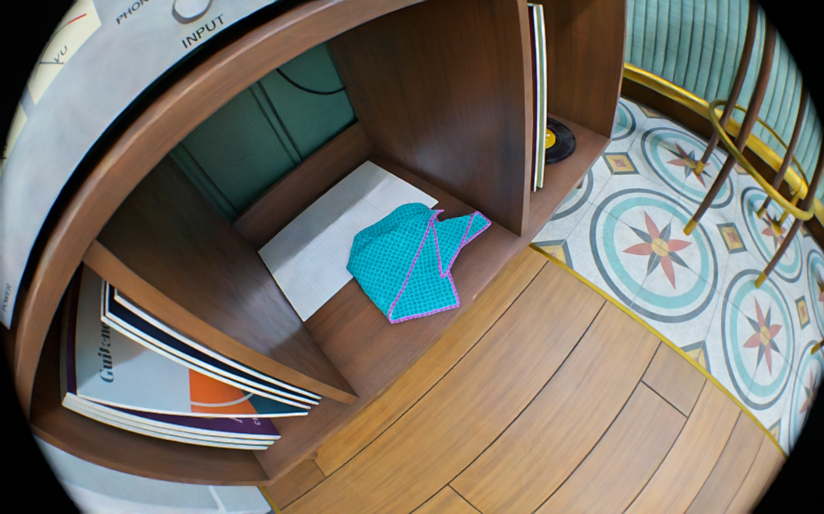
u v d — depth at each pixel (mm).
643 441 366
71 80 59
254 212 539
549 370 495
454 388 519
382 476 449
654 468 327
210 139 448
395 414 513
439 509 397
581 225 640
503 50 242
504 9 203
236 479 268
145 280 121
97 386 141
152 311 130
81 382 125
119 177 83
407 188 572
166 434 208
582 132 566
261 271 478
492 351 541
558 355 505
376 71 419
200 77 91
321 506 425
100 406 135
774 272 398
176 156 418
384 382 386
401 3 128
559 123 591
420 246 469
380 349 413
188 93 90
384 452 475
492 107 314
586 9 361
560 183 502
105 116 92
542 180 493
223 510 316
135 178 89
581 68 472
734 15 258
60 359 125
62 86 55
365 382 390
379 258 465
